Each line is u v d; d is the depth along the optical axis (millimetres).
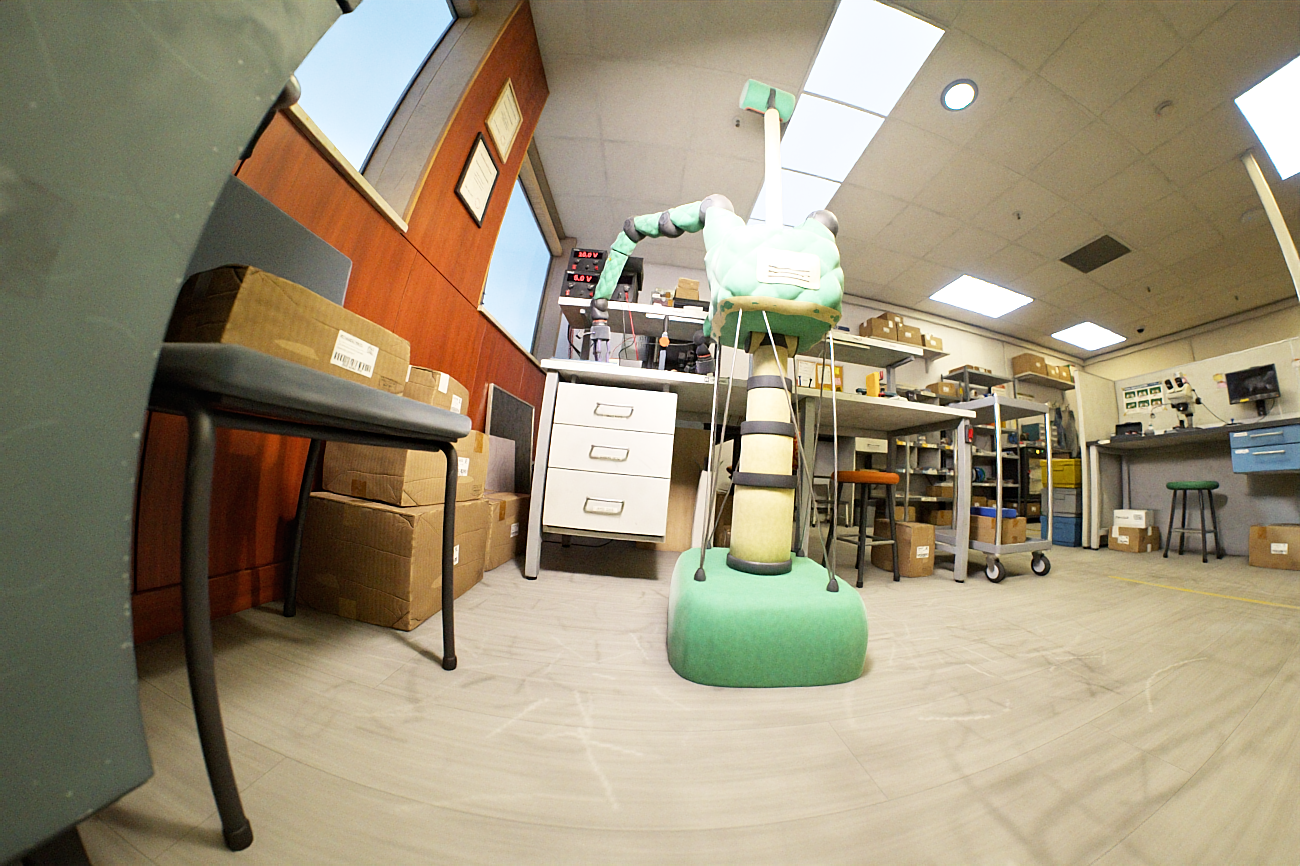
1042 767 304
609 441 1170
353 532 611
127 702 82
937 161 1912
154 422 314
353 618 582
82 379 82
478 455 975
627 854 249
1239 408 1111
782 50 1417
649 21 1318
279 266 449
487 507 1034
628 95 1758
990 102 1405
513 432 2018
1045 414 1368
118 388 105
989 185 1976
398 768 287
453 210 1149
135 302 109
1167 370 1581
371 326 453
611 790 334
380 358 477
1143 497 1696
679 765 390
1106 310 2992
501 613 799
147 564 288
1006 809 257
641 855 249
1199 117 882
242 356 200
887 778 350
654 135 2055
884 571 1501
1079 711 392
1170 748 240
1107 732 322
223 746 144
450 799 270
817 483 3524
